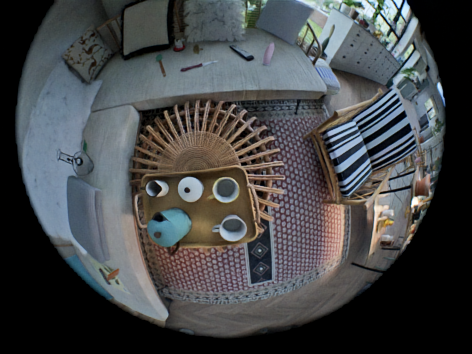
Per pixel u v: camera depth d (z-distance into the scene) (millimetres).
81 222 168
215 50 726
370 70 1381
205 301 294
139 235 567
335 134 682
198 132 488
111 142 447
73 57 360
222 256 563
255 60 688
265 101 1118
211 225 334
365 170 554
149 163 423
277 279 430
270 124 1010
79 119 453
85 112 496
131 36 597
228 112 545
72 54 339
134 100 563
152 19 568
